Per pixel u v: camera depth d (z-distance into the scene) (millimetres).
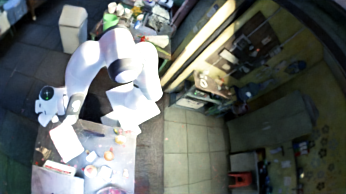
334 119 830
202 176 1861
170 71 1764
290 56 1299
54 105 379
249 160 1836
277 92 2094
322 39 268
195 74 1686
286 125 1472
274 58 1399
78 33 1296
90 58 276
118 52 302
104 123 1485
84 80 322
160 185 1466
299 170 1132
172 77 1829
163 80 1961
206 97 1996
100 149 679
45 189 287
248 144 2060
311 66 1380
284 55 1309
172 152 1821
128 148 785
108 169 627
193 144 2090
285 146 1637
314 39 888
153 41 1517
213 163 2110
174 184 1569
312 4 273
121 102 879
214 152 2249
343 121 645
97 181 566
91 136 684
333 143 740
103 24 1162
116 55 300
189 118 2315
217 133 2533
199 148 2114
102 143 705
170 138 1921
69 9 1016
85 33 1578
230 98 1928
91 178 555
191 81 1975
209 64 1624
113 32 319
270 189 1439
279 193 1315
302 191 876
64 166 472
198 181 1777
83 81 324
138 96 738
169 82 2006
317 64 1251
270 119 1789
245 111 2482
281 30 972
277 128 1614
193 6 1829
